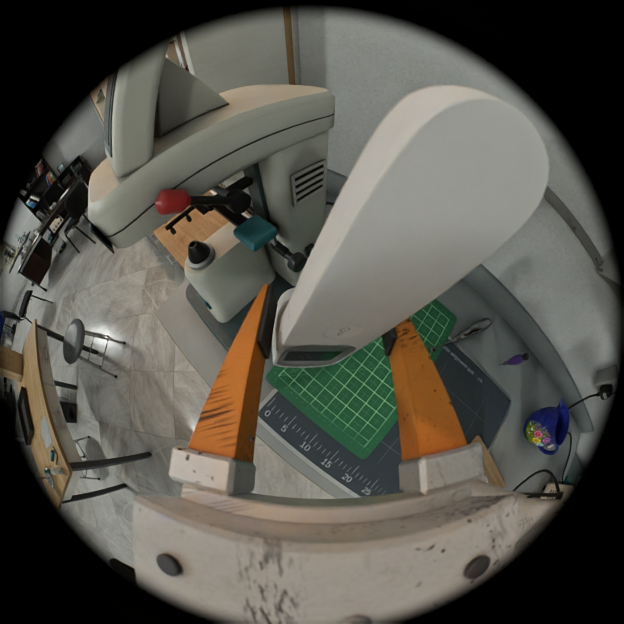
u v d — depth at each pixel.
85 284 1.593
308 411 0.367
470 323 0.416
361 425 0.355
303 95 0.113
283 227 0.261
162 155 0.086
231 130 0.102
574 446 0.233
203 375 0.395
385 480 0.316
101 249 1.758
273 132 0.126
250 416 0.070
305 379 0.387
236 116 0.099
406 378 0.067
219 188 0.149
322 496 0.992
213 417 0.062
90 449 0.999
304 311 0.059
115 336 1.362
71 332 0.878
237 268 0.309
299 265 0.252
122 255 1.671
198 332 0.426
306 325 0.068
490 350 0.391
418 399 0.060
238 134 0.109
